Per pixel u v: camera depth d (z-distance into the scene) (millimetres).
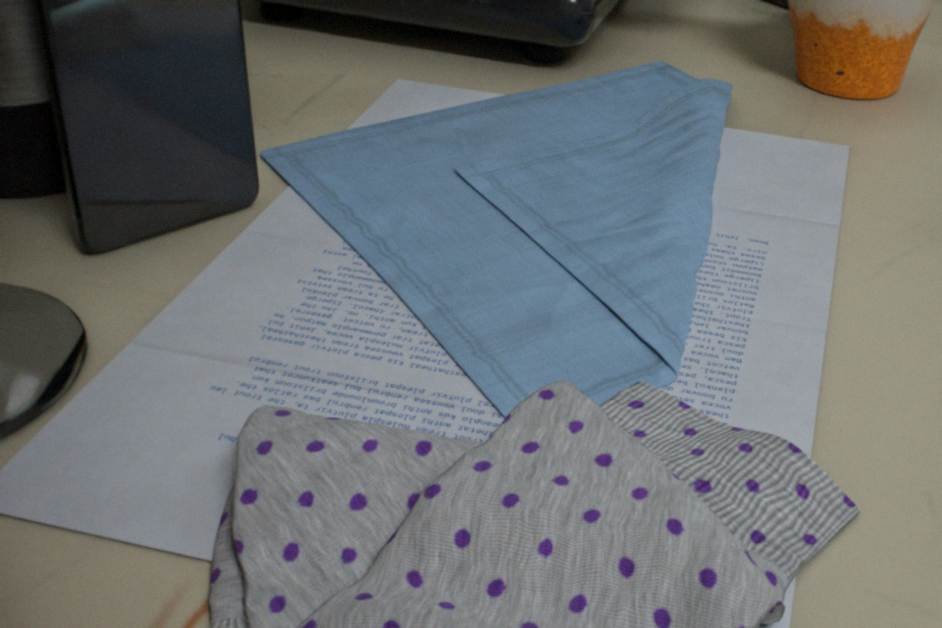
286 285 397
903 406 361
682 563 274
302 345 369
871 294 415
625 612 272
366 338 374
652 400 350
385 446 300
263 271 403
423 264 411
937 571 303
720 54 604
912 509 322
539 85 556
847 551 307
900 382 371
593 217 441
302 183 456
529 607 273
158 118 403
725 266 424
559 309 392
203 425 333
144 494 309
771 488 314
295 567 282
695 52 604
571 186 463
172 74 400
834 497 318
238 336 371
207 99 412
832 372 374
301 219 435
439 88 544
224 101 417
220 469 318
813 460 337
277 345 368
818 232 449
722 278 416
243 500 293
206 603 279
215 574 285
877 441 346
